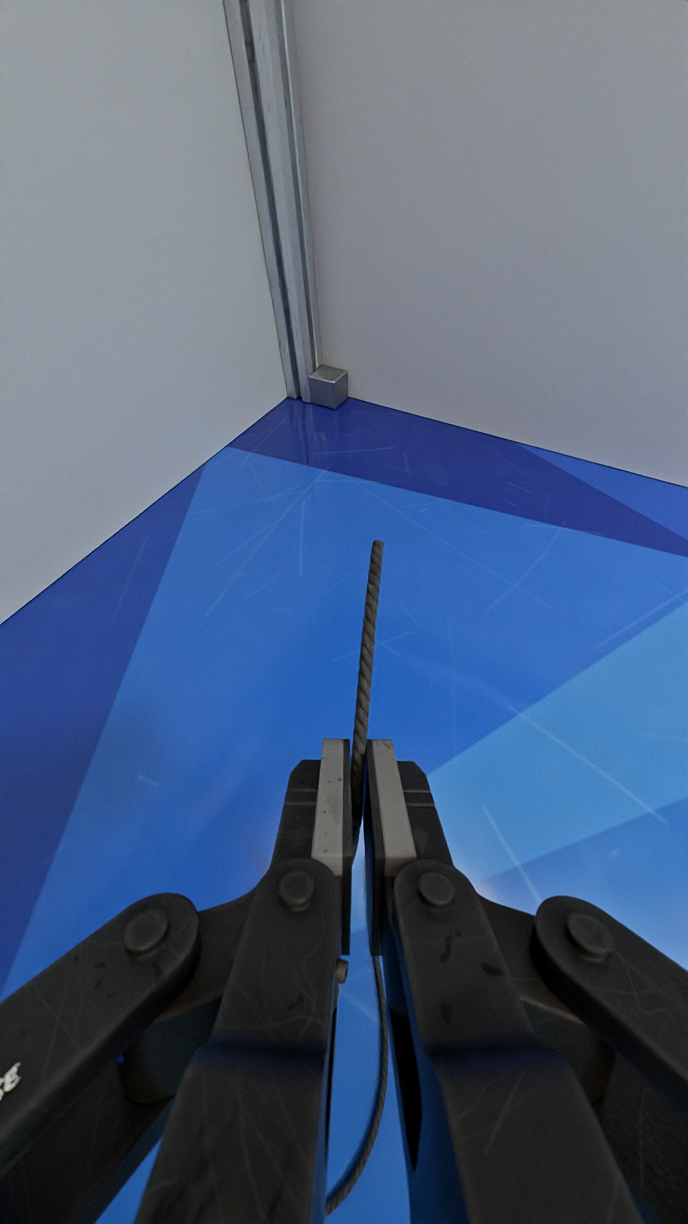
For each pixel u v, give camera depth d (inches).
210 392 17.38
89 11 9.76
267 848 9.73
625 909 8.80
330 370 20.41
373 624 3.68
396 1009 2.22
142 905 2.07
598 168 11.60
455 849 9.56
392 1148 7.05
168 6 10.97
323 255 17.07
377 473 17.79
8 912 9.21
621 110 10.69
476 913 2.06
